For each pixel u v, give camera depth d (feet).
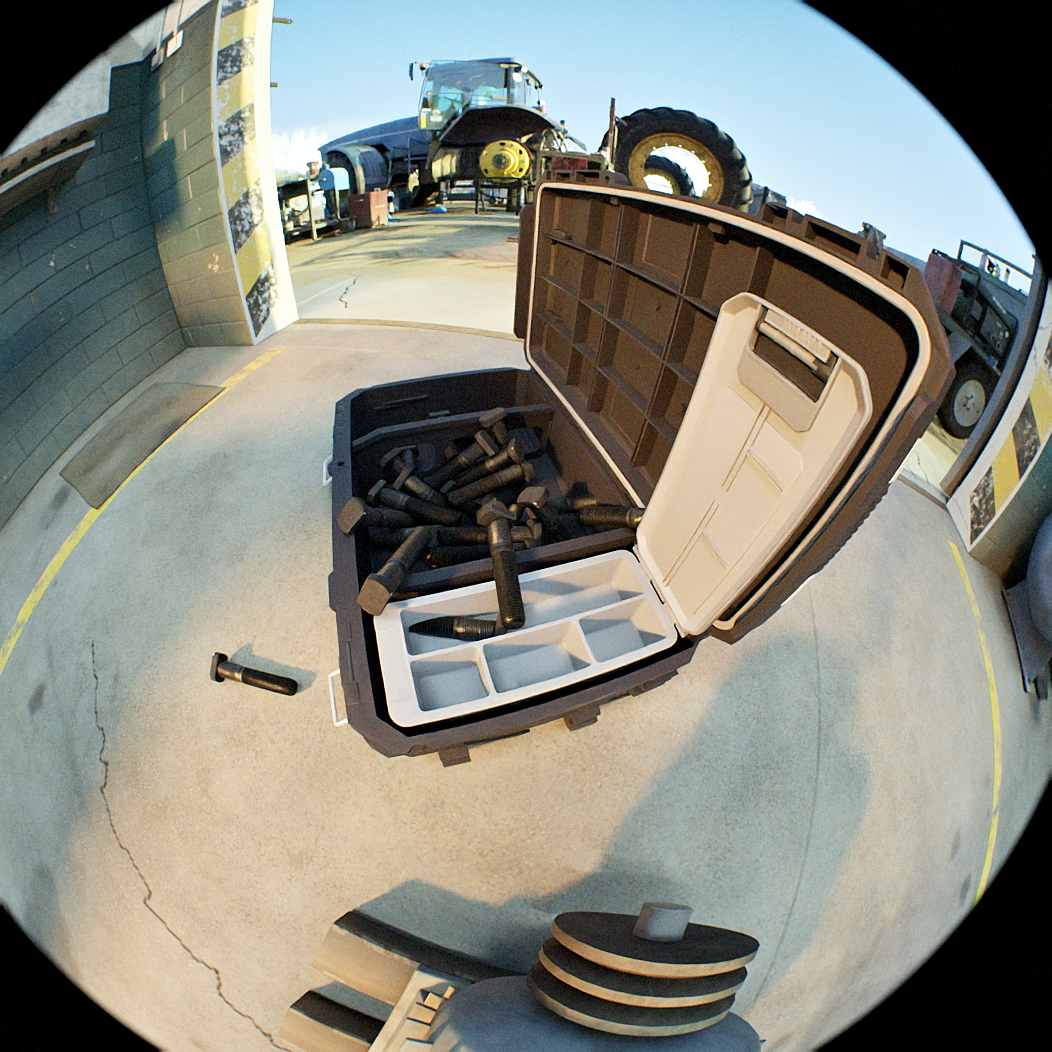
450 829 1.028
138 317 2.891
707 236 0.713
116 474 2.131
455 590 1.174
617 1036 0.178
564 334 1.636
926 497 2.314
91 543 1.704
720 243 0.710
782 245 0.499
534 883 0.899
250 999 0.388
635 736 1.239
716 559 0.880
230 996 0.362
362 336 3.432
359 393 1.919
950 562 1.728
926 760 0.831
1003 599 1.340
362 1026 0.394
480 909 0.834
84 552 1.651
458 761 1.086
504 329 3.515
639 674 1.004
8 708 0.803
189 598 1.533
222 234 2.449
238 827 0.921
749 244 0.624
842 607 1.549
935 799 0.639
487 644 1.074
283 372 2.991
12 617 1.202
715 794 1.054
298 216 10.812
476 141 13.530
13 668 0.985
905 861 0.496
